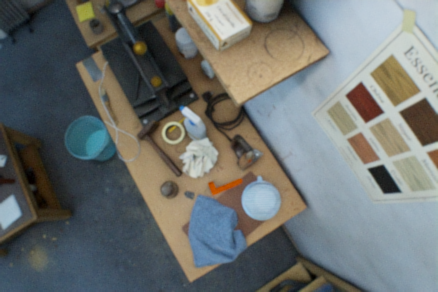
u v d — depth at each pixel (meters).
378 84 0.443
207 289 1.807
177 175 1.118
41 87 2.160
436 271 0.529
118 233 1.891
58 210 1.765
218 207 1.091
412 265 0.616
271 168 1.151
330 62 0.532
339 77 0.532
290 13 0.519
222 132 1.179
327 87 0.588
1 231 1.444
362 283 1.018
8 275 1.801
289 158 1.055
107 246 1.869
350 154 0.643
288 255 1.862
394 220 0.604
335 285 1.222
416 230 0.540
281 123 0.939
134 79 1.099
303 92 0.694
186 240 1.080
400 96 0.411
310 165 0.905
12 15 2.127
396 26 0.350
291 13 0.519
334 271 1.308
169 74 1.104
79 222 1.906
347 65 0.491
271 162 1.157
